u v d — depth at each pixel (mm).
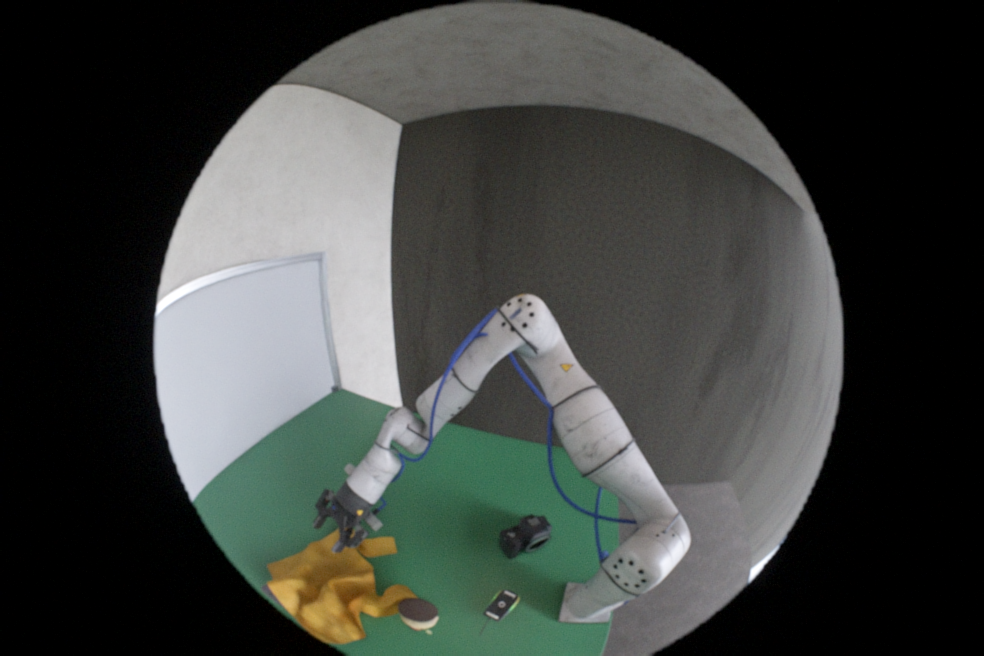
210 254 419
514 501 647
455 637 251
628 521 305
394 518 547
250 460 551
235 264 564
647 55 305
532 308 406
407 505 597
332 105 664
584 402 334
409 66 584
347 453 742
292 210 773
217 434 449
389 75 623
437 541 502
